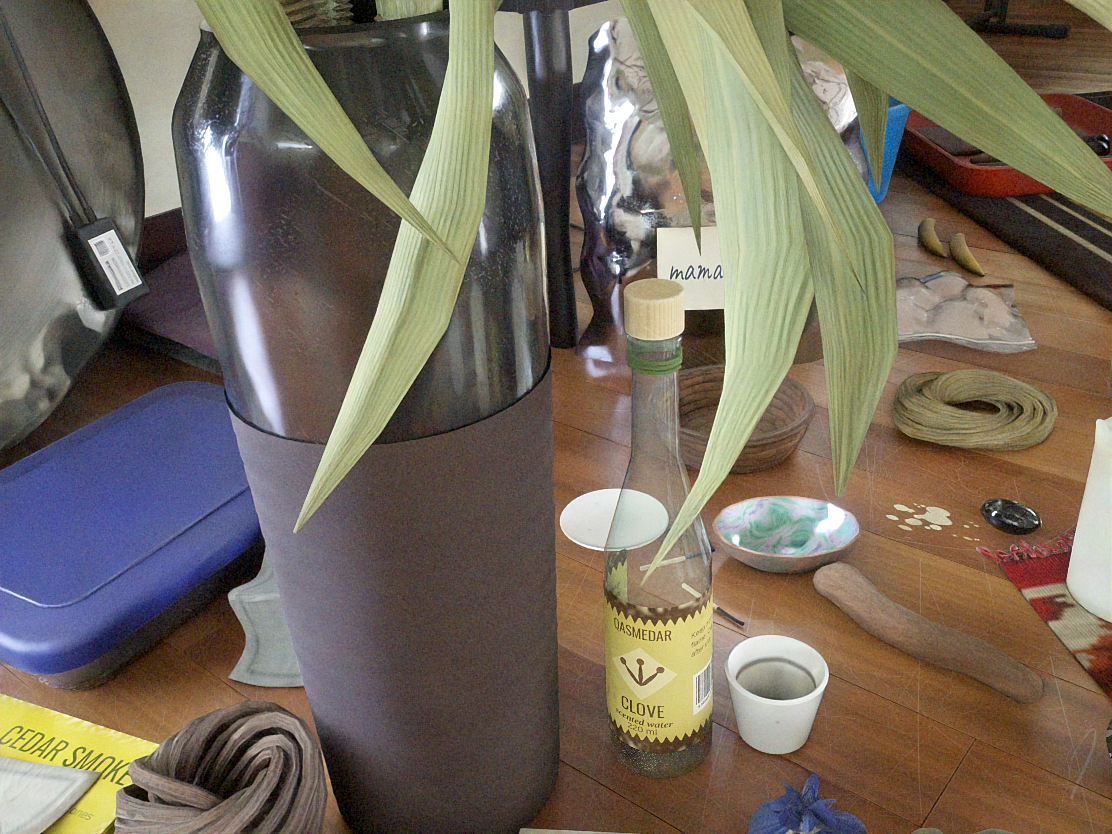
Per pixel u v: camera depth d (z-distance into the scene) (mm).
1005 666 609
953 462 849
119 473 783
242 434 444
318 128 222
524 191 412
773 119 207
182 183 401
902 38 252
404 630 462
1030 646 661
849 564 687
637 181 945
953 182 1410
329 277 380
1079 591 682
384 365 224
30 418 924
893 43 253
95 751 575
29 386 923
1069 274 1148
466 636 473
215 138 373
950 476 832
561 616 708
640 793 576
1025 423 850
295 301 386
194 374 1067
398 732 495
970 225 1324
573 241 1353
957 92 250
